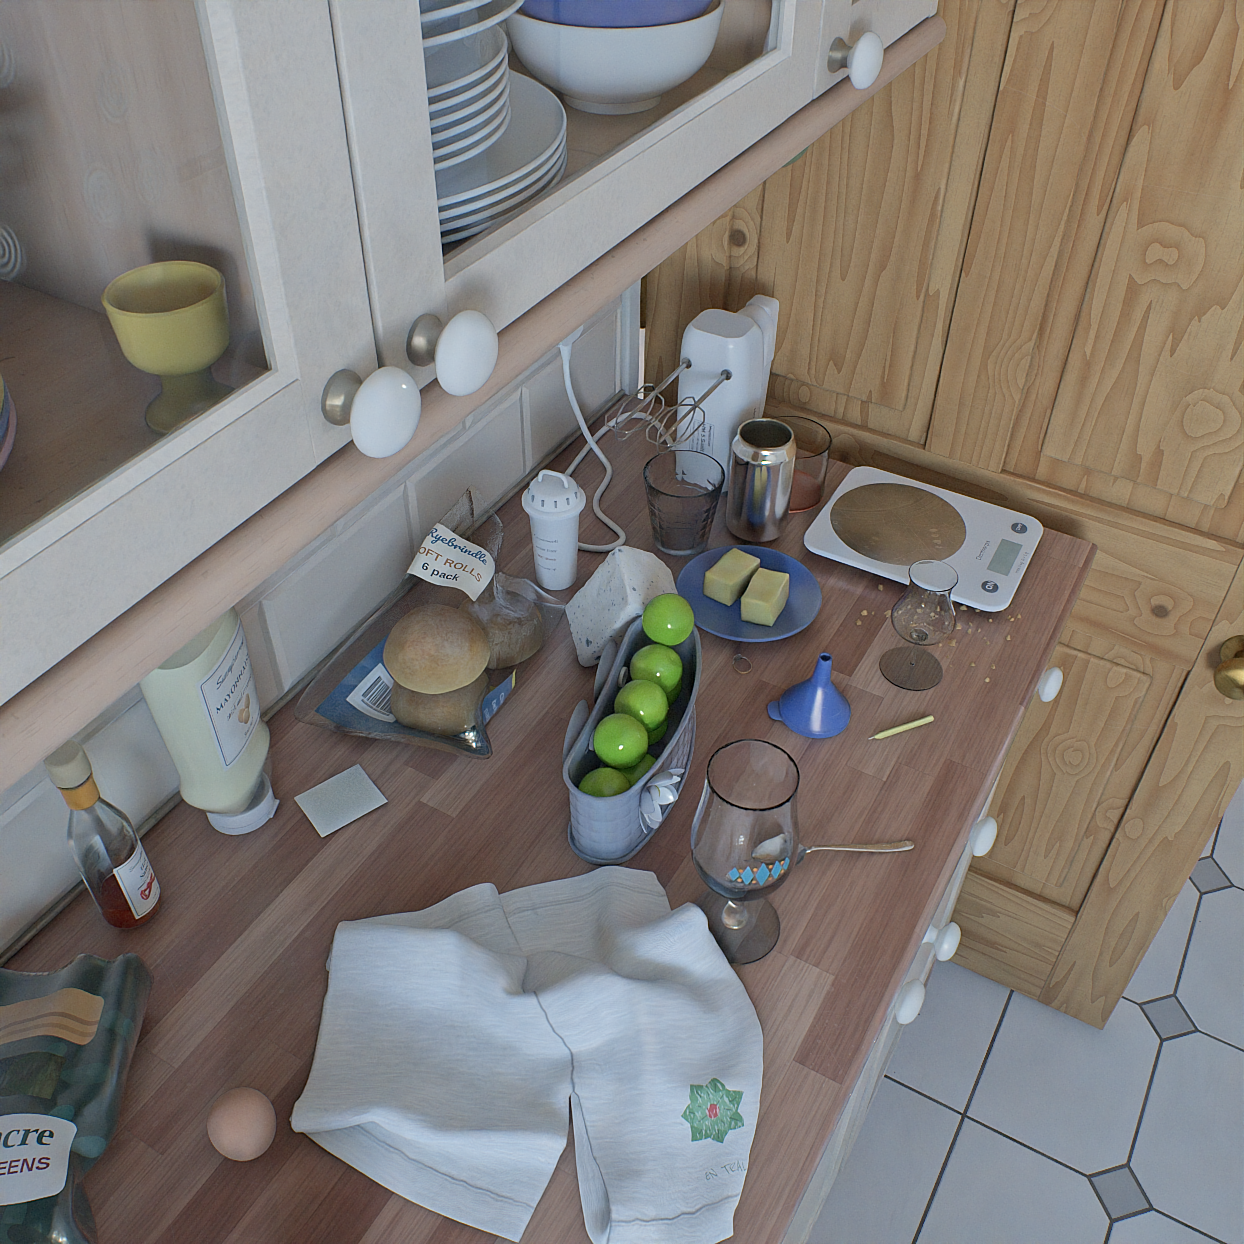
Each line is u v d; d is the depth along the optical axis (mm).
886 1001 876
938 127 1166
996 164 1154
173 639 467
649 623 1021
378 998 864
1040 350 1255
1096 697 1473
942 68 1131
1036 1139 1712
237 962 895
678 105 824
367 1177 777
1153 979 1906
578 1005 819
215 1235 748
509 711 1090
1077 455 1296
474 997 850
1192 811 1493
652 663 1010
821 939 914
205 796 921
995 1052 1813
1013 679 1124
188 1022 858
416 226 528
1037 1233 1614
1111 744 1504
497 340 558
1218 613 1314
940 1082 1778
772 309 1304
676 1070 802
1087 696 1479
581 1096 806
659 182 714
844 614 1190
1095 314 1195
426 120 509
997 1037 1832
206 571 481
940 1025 1847
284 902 935
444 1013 859
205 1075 828
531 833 988
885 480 1327
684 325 1457
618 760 950
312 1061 837
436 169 625
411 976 865
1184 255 1118
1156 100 1052
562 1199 768
